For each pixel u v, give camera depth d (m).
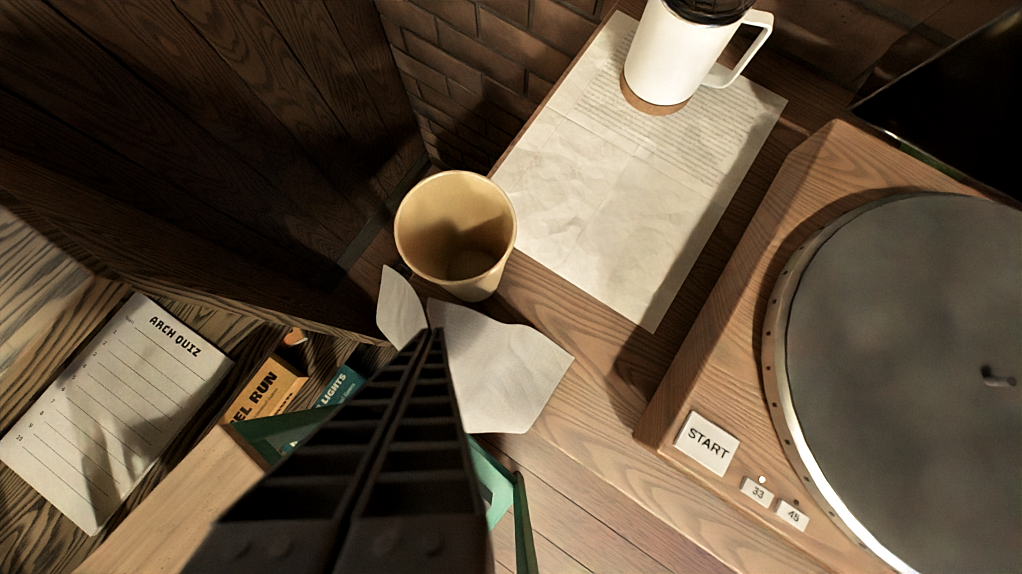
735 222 0.393
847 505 0.239
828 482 0.243
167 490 0.321
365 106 0.936
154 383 0.555
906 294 0.270
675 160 0.407
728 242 0.388
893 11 0.359
